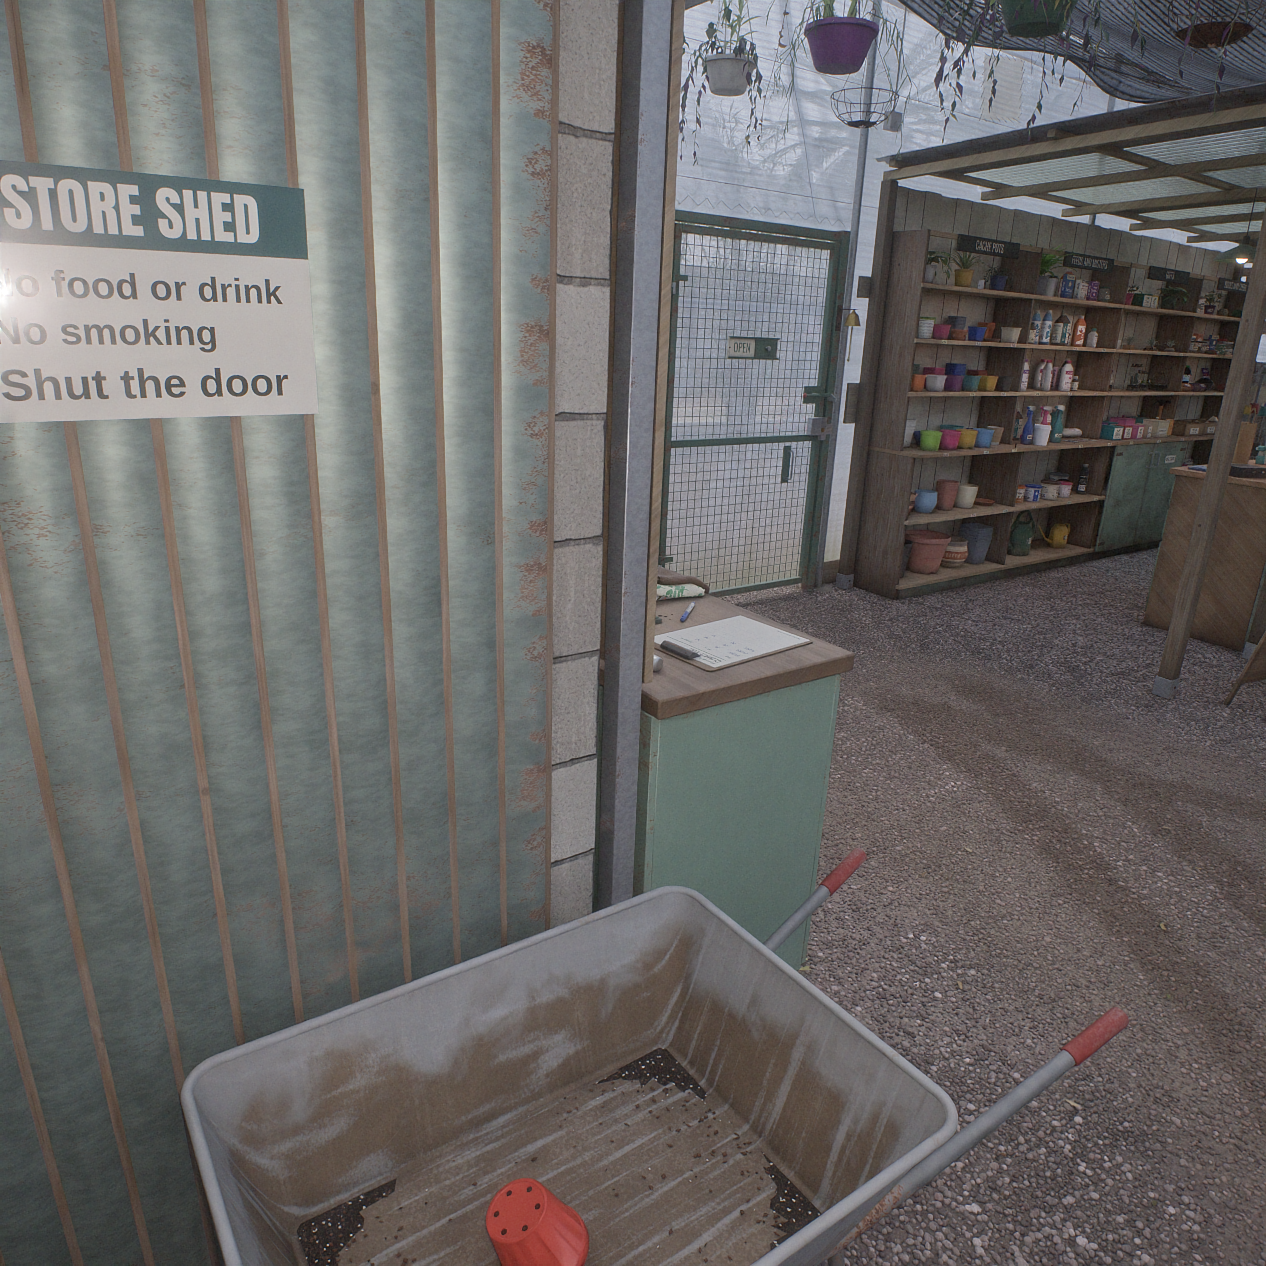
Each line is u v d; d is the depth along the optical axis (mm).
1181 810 3161
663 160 1340
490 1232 1129
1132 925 2518
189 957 1240
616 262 1485
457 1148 1367
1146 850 2895
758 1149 1387
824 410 5316
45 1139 1202
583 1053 1507
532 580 1383
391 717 1322
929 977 2283
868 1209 1173
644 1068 1532
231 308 1038
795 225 4790
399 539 1242
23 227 904
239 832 1230
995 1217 1652
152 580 1075
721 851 1874
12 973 1115
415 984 1347
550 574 1408
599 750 1829
